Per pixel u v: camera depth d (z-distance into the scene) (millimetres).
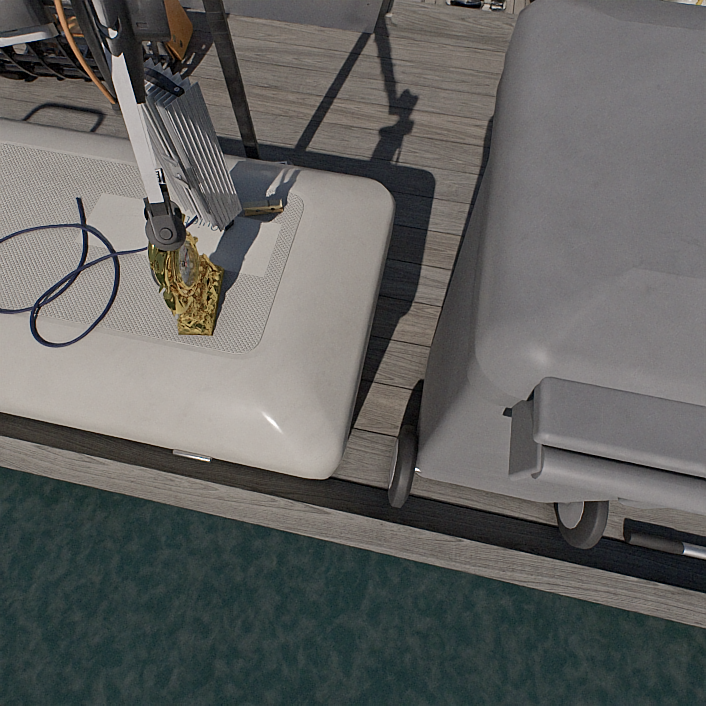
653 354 278
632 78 371
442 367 726
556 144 351
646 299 287
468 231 697
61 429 1134
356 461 1107
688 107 357
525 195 338
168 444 585
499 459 644
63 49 1419
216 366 549
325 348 581
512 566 950
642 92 364
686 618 914
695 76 372
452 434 580
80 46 1726
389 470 1098
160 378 547
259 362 550
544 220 321
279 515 988
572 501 911
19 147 694
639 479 278
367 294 653
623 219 310
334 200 663
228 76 1009
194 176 514
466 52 1774
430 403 836
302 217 643
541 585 936
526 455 311
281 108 1632
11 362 565
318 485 1082
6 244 617
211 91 1666
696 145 339
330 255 624
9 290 587
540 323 287
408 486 913
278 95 1661
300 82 1692
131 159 689
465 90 1681
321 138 1570
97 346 559
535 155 350
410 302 1297
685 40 392
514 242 325
